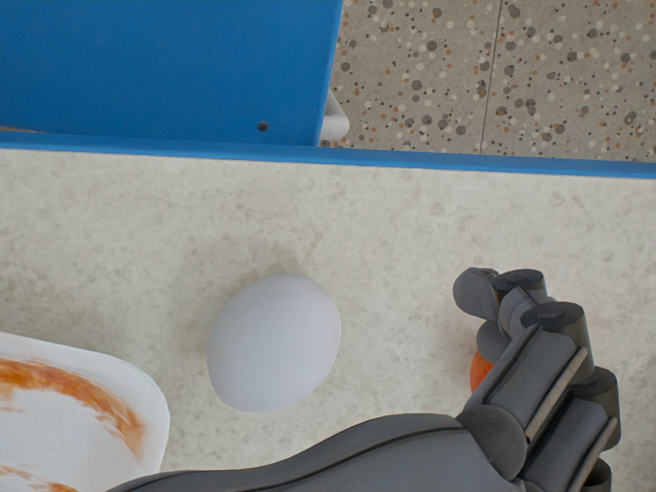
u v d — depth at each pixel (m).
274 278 0.559
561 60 1.216
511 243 0.592
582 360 0.216
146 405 0.570
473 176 0.576
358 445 0.181
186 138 0.837
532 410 0.199
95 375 0.573
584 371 0.220
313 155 0.572
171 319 0.597
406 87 1.218
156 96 0.819
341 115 0.872
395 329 0.608
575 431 0.217
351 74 1.208
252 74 0.816
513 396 0.198
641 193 0.585
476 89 1.223
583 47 1.212
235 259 0.586
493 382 0.201
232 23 0.801
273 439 0.631
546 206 0.585
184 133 0.835
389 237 0.586
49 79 0.810
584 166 0.586
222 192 0.571
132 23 0.798
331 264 0.590
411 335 0.610
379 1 1.179
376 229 0.584
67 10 0.792
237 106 0.825
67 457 0.618
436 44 1.201
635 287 0.607
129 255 0.581
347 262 0.590
